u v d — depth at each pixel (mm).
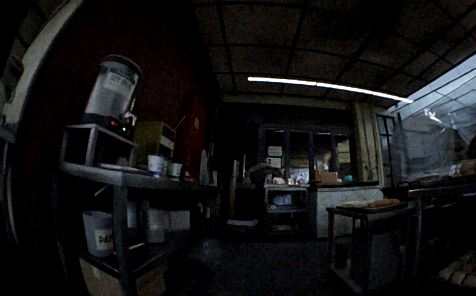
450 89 2736
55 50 208
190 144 1996
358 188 2496
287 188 2423
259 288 984
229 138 6902
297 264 1437
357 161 4041
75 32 296
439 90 2915
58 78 290
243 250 1803
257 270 1292
